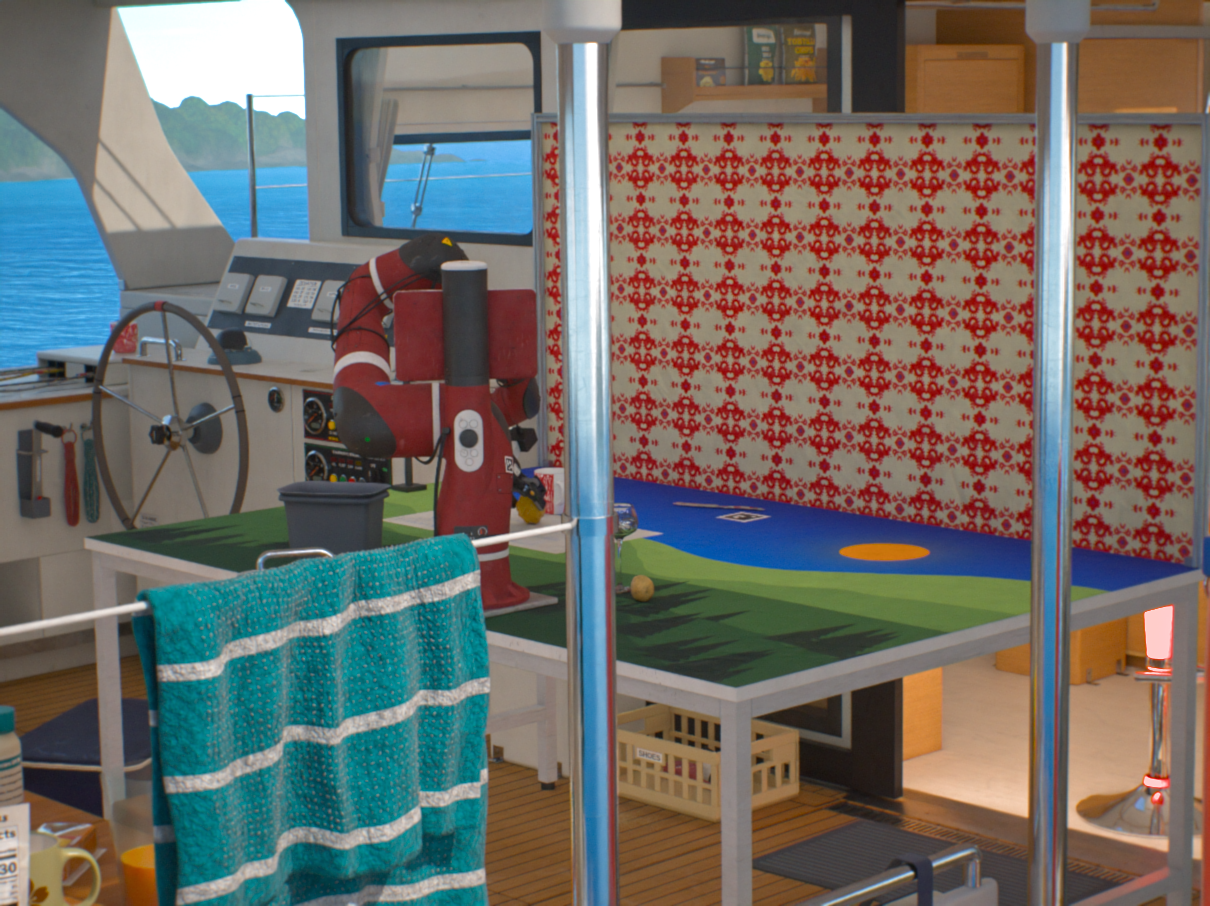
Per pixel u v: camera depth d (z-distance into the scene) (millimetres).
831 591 4557
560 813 5969
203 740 1891
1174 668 4754
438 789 2081
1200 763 6318
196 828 1900
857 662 4044
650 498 5595
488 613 4375
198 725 1887
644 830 5824
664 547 5008
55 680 7382
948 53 8697
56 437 7147
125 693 7211
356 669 2016
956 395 5124
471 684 2097
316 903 2046
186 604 1882
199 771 1893
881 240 5224
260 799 1945
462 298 4370
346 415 4462
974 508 5124
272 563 4902
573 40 2113
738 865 3909
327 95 7313
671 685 3955
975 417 5095
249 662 1925
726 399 5611
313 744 1989
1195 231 4661
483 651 2096
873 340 5272
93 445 7406
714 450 5657
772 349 5489
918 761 6375
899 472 5261
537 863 5590
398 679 2024
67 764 5881
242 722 1929
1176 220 4689
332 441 6651
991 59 9093
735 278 5547
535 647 4188
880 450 5293
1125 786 6124
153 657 1896
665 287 5713
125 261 8182
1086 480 4909
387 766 2021
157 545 5112
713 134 5546
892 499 5284
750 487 5587
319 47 7314
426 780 2078
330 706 1982
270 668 1932
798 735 6051
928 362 5169
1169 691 5825
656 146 5682
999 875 5443
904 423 5235
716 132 5538
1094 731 6639
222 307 7420
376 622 2016
